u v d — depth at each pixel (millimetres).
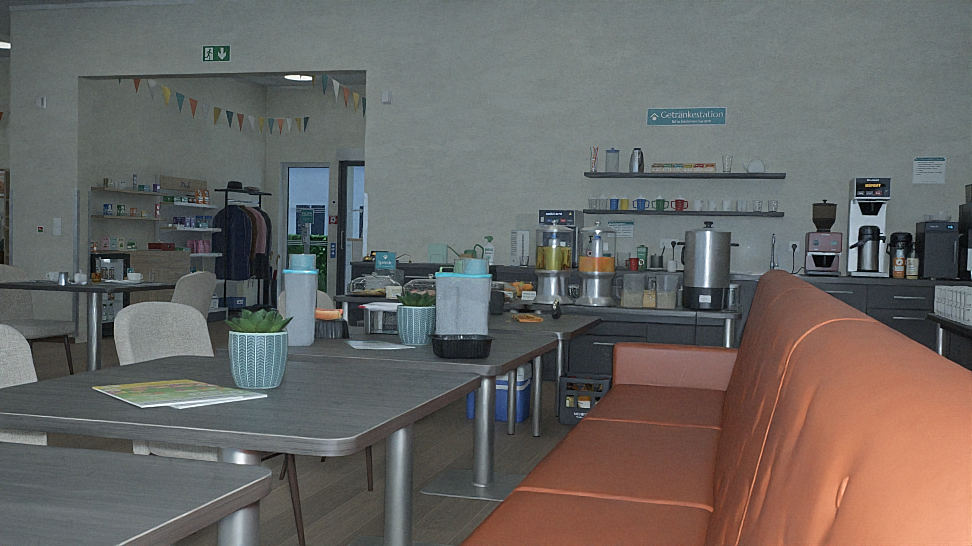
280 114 13959
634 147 7845
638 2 7806
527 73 8068
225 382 2202
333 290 13809
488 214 8192
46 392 2010
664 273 7196
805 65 7475
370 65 8445
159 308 3285
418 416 1956
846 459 605
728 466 1990
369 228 8488
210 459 2950
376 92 8436
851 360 866
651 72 7793
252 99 13622
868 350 887
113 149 10696
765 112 7564
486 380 4187
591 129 7936
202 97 12385
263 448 1638
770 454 1093
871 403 658
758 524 972
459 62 8225
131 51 9087
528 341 3292
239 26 8777
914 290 6755
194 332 3408
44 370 7480
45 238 9401
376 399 2018
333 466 4549
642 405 3813
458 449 4987
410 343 3077
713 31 7654
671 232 7783
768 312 2334
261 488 1338
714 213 7446
